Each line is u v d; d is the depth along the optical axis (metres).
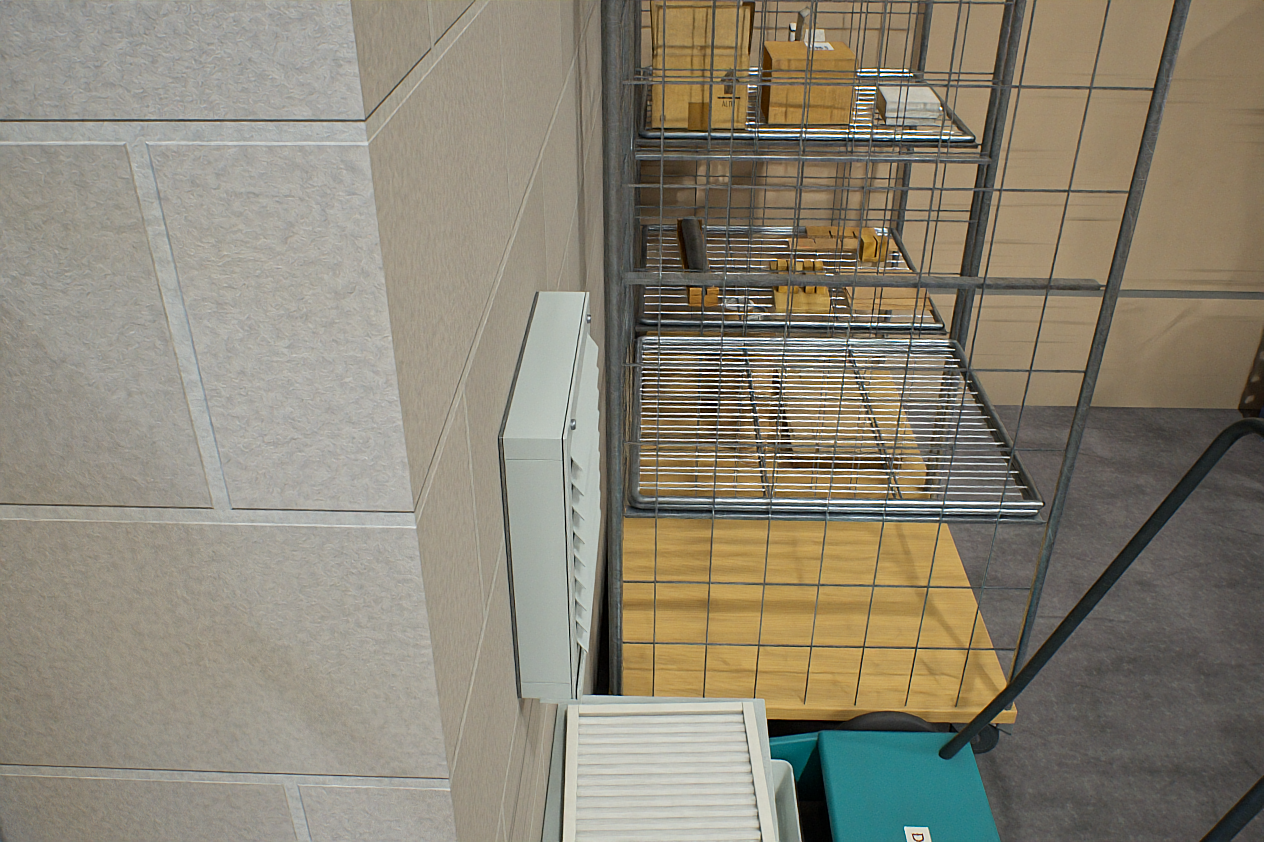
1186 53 2.882
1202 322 3.294
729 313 2.598
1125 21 2.845
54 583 0.578
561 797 1.251
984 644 2.255
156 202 0.464
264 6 0.420
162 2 0.420
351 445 0.526
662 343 2.447
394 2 0.487
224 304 0.488
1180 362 3.367
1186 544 2.826
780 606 2.360
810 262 2.712
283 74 0.434
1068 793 2.123
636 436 2.058
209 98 0.439
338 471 0.534
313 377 0.507
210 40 0.427
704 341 2.431
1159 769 2.173
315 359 0.502
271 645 0.597
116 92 0.439
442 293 0.609
